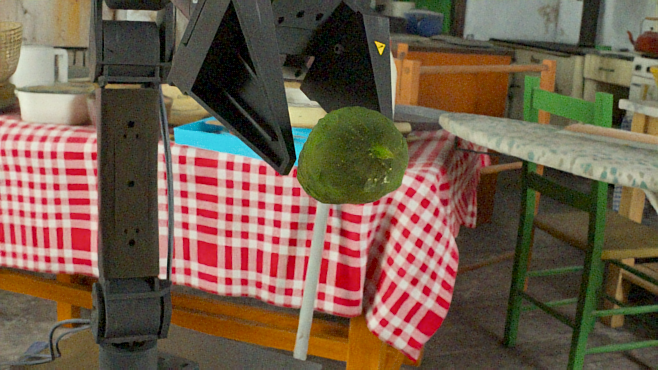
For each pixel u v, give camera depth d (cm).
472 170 221.1
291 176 170.2
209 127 192.1
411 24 446.4
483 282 330.9
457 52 385.0
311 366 100.3
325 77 52.0
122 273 82.2
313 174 38.8
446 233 168.5
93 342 101.9
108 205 81.7
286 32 49.9
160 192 178.8
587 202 230.1
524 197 258.7
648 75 471.9
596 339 280.8
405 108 245.0
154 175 83.3
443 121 182.8
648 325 296.0
